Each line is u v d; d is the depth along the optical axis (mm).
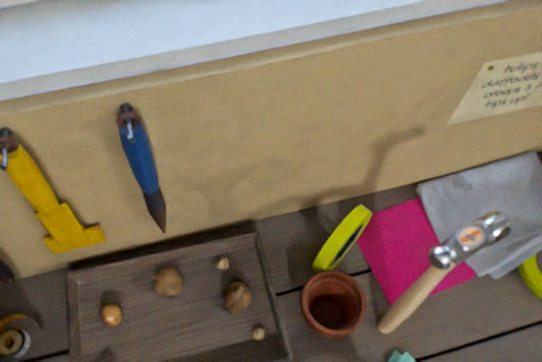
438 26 559
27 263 773
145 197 646
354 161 772
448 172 899
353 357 752
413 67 608
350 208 877
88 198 664
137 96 524
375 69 591
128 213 725
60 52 509
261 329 752
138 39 519
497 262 814
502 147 869
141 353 748
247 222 863
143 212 734
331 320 773
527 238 823
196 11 539
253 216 845
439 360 749
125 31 524
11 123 511
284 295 799
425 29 557
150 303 785
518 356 751
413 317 782
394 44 562
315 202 862
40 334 770
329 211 874
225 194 754
